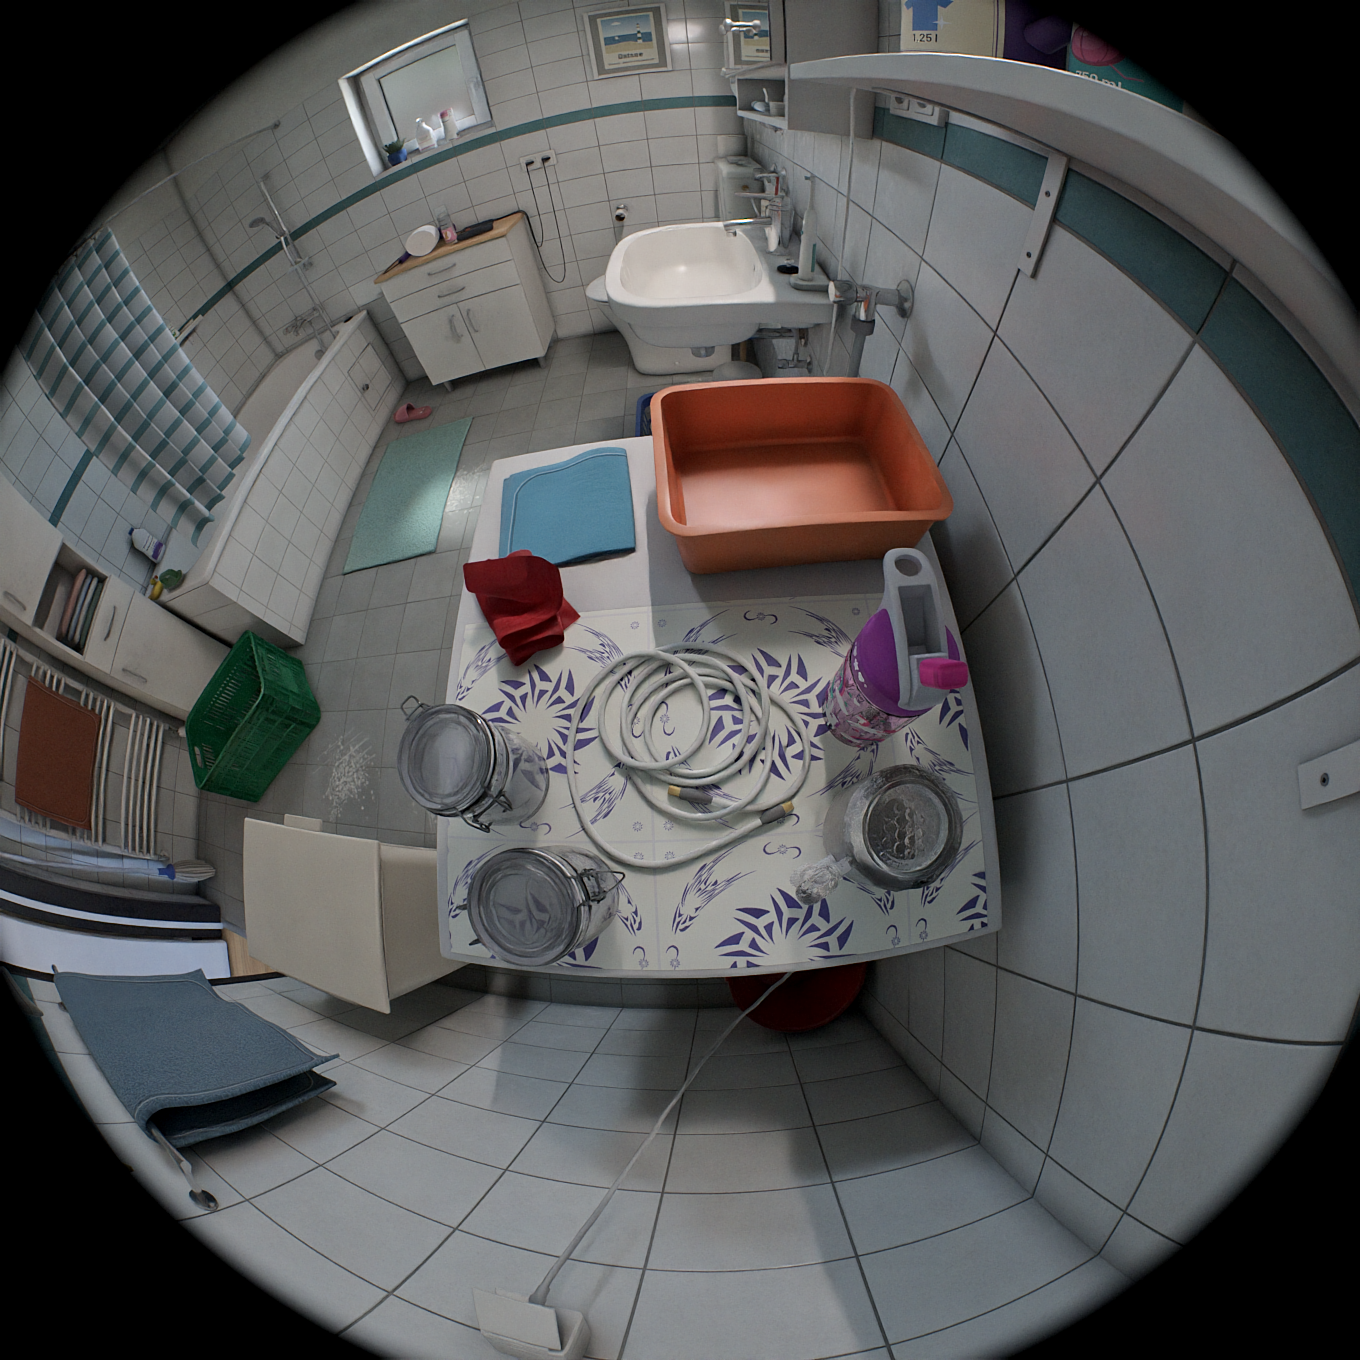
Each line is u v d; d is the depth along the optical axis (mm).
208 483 878
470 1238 171
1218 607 152
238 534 1094
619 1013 993
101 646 664
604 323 1972
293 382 1644
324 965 558
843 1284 125
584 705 431
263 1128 191
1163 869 190
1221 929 121
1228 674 148
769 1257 185
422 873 768
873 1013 794
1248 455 102
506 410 1838
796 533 405
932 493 402
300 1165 166
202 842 1209
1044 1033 273
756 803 388
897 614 265
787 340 1201
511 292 1467
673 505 427
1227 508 131
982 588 452
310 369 1660
